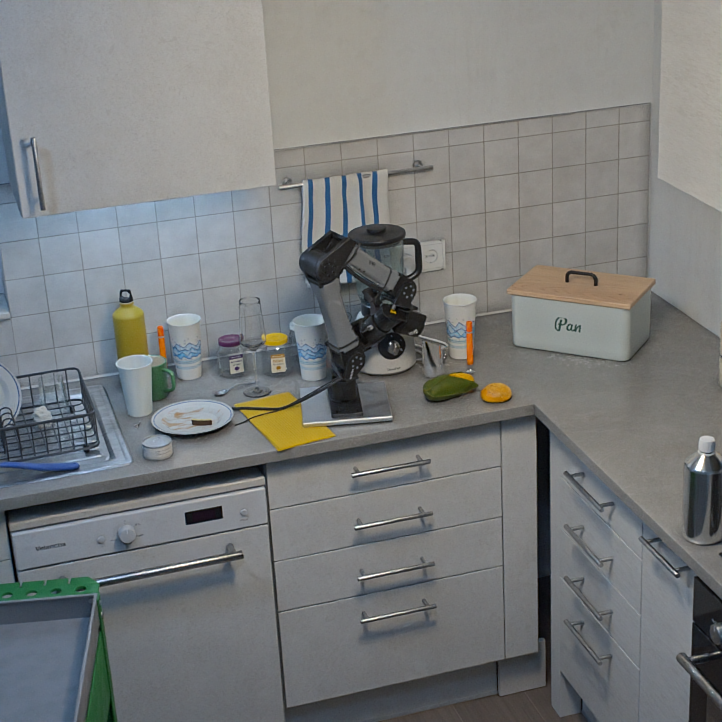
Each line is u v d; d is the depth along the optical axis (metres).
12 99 3.380
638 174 4.299
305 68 3.901
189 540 3.615
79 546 3.527
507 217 4.222
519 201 4.215
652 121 4.256
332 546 3.755
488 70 4.056
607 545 3.541
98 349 3.995
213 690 3.786
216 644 3.740
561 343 4.011
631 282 4.021
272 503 3.660
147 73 3.450
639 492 3.291
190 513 3.584
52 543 3.504
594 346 3.969
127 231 3.905
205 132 3.540
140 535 3.565
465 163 4.125
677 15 3.333
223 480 3.611
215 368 4.040
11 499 3.408
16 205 3.794
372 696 4.036
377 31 3.924
